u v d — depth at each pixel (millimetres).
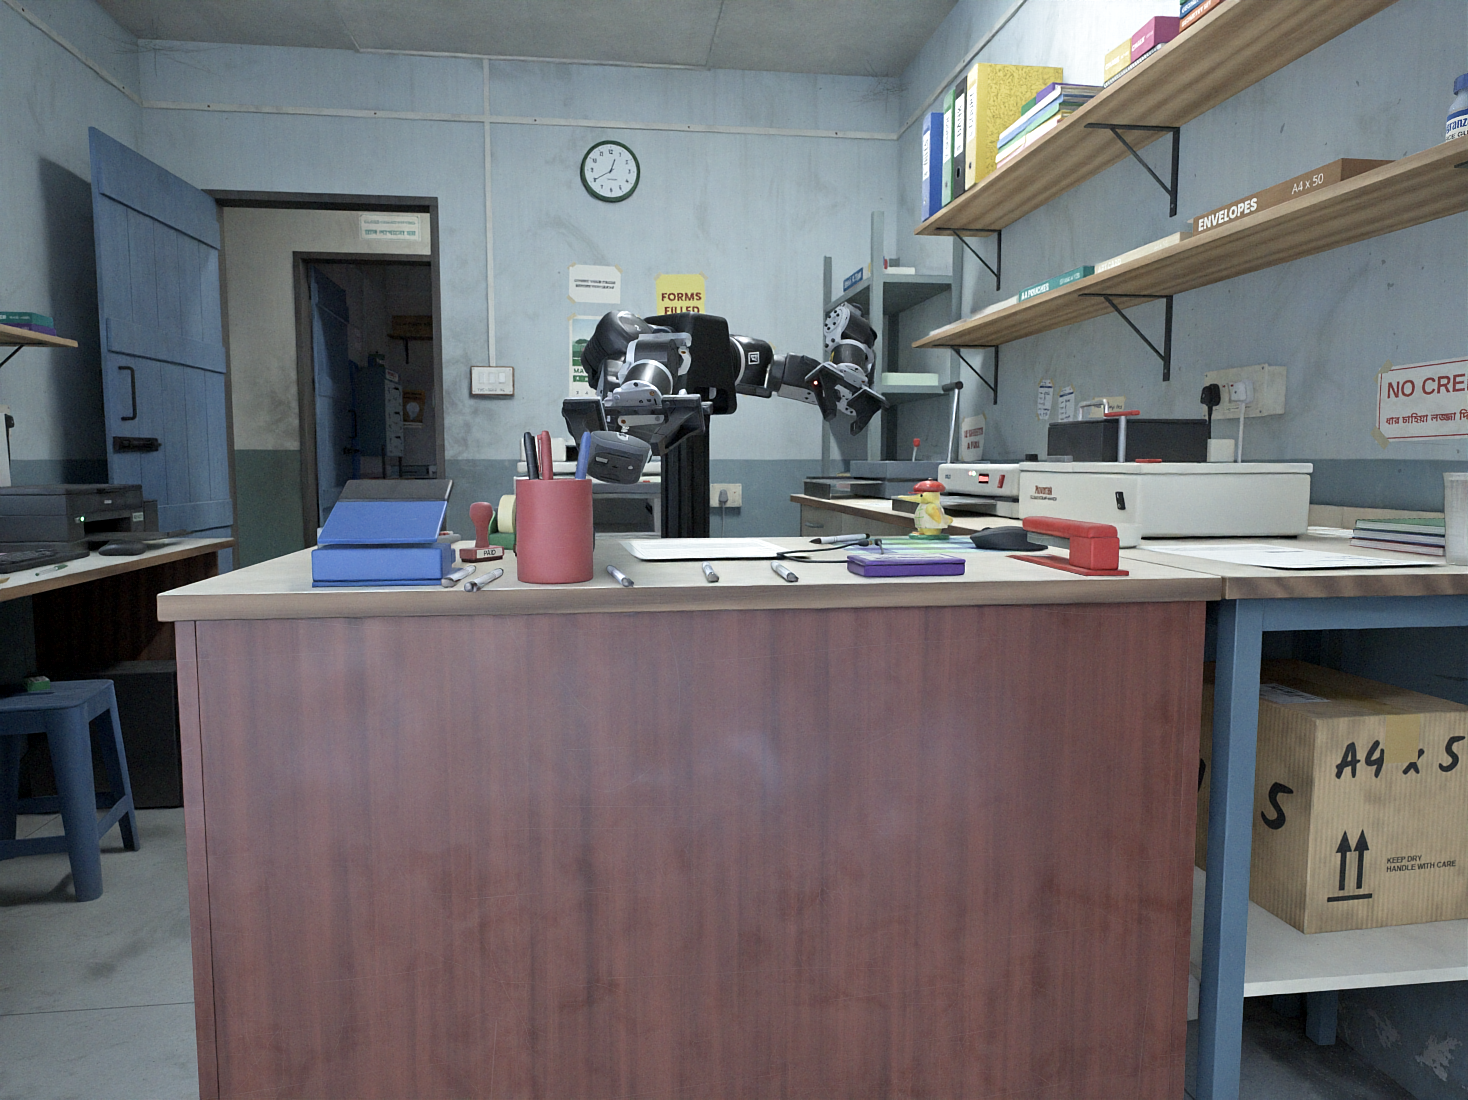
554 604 906
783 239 4054
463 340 3927
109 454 3023
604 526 3666
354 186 3821
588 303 3977
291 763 898
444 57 3815
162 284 3338
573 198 3931
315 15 3483
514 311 3942
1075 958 1019
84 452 3263
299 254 4869
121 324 3053
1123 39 2321
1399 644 1536
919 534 1424
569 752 931
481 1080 949
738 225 4025
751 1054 983
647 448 1015
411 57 3805
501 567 1074
